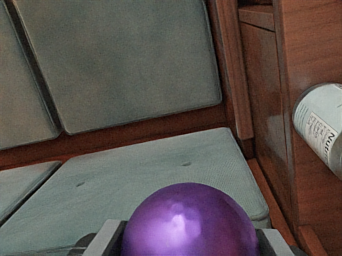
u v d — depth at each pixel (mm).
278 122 382
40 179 722
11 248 442
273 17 313
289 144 351
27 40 784
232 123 740
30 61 780
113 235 88
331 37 295
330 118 247
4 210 584
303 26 292
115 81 778
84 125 830
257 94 480
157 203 85
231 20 498
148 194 499
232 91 550
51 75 776
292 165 359
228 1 487
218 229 76
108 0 704
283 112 354
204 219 77
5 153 990
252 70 480
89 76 773
